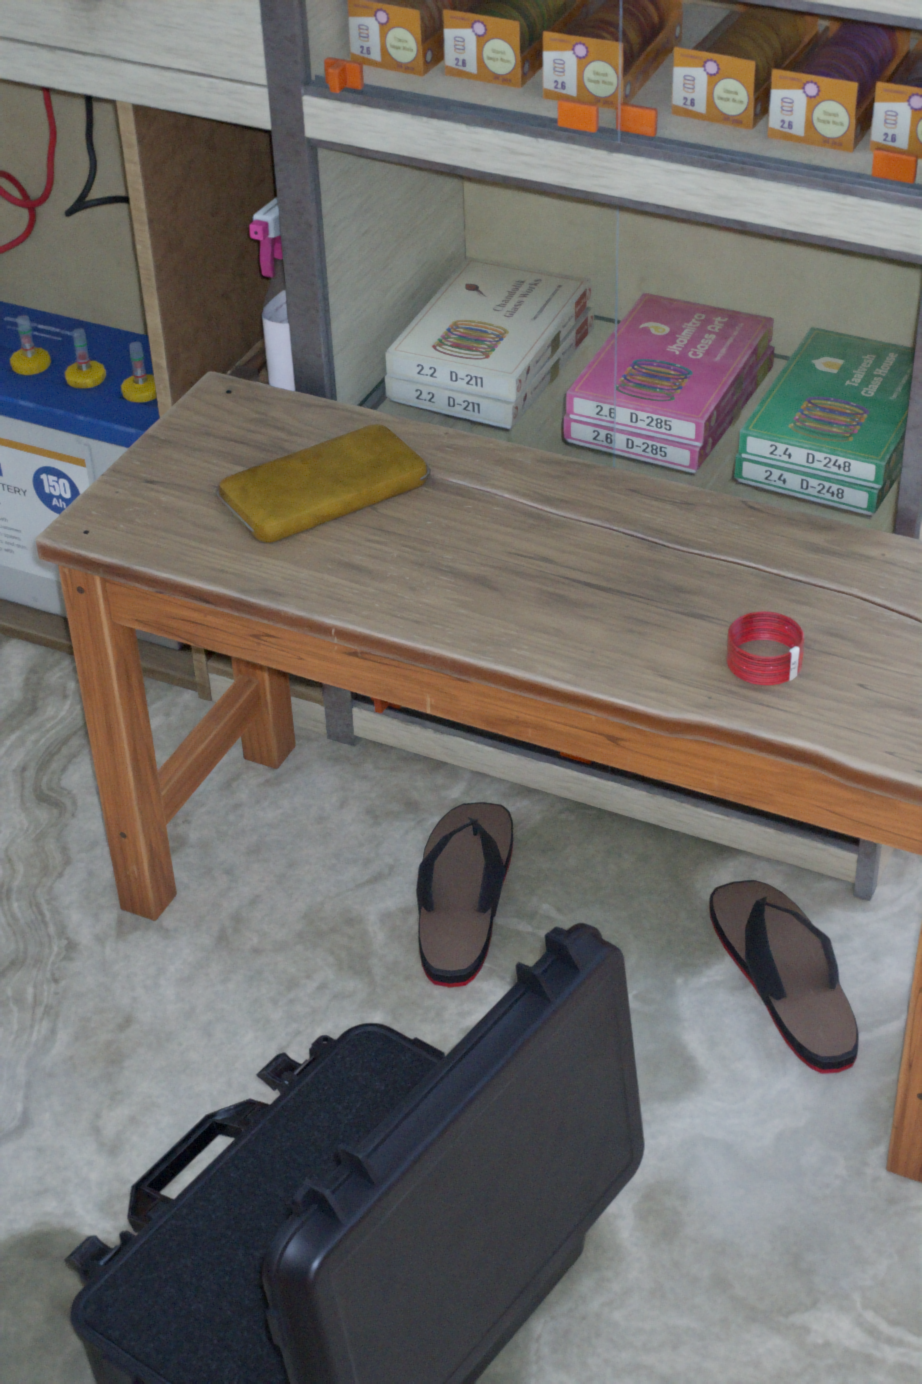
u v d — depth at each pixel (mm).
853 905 2434
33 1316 2063
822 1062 2242
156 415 2593
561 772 2531
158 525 2157
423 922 2406
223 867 2510
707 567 2077
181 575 2094
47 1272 2100
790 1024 2278
